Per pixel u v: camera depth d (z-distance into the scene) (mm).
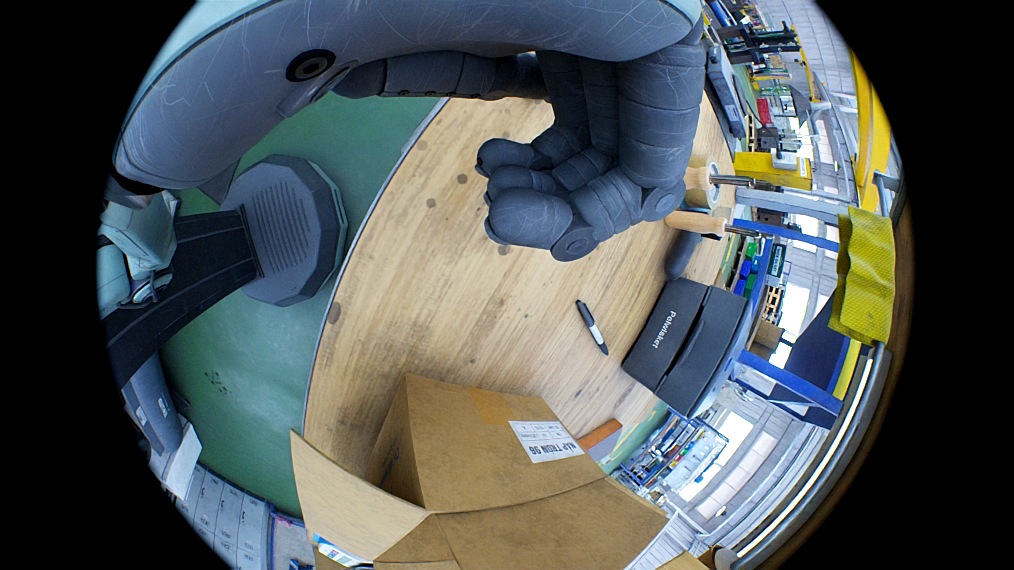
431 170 180
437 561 140
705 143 345
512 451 173
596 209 65
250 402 702
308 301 822
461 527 78
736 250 2938
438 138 174
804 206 256
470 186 196
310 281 623
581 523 97
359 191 820
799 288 5778
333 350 179
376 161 816
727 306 243
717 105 497
